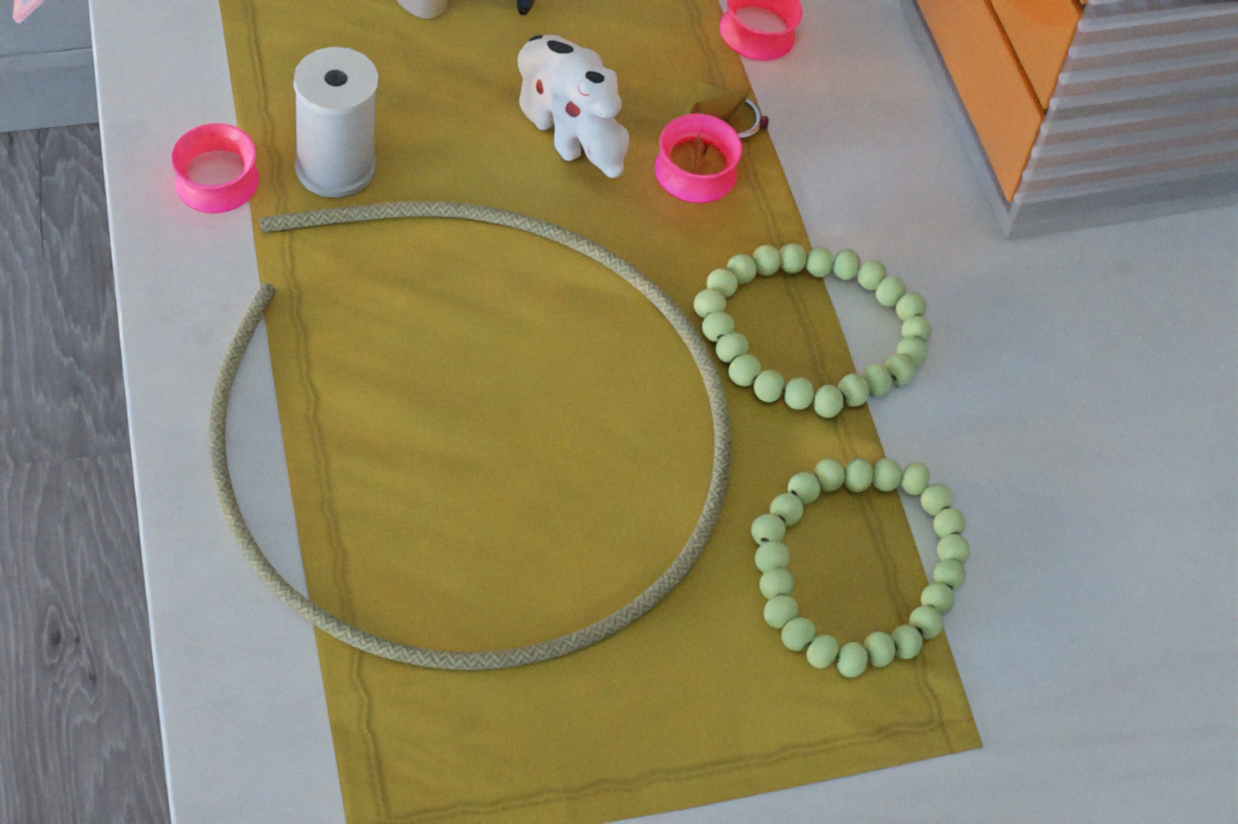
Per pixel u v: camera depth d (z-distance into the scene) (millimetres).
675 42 726
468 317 643
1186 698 537
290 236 668
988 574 571
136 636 1348
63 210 1612
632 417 615
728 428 605
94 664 1333
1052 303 640
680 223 668
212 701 552
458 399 621
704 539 579
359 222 671
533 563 580
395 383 626
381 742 541
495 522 590
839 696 545
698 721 542
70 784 1270
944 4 695
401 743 541
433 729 543
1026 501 588
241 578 580
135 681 1324
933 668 550
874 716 540
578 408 618
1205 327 630
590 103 658
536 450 608
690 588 572
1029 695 542
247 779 535
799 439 607
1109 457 597
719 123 680
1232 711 533
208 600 575
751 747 536
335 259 661
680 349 632
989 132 666
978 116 674
